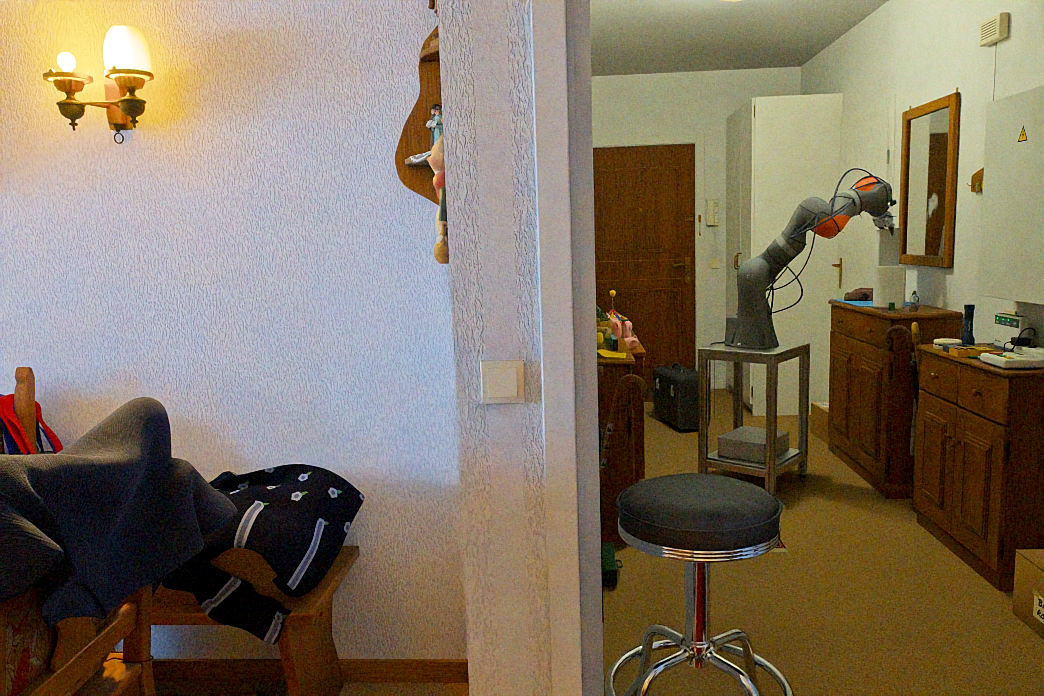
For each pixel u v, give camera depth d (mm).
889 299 3936
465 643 2332
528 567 1494
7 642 1281
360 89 2118
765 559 3143
